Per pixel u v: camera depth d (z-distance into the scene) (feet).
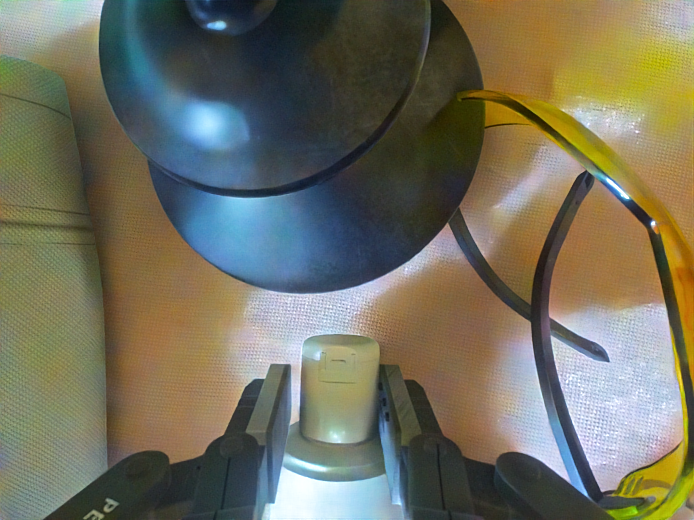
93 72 0.520
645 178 0.465
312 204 0.361
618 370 0.455
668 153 0.465
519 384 0.461
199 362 0.488
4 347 0.386
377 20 0.243
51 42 0.526
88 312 0.451
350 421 0.358
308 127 0.247
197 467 0.264
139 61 0.258
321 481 0.326
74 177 0.453
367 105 0.247
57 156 0.433
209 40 0.237
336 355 0.365
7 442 0.378
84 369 0.436
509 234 0.472
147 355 0.493
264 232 0.384
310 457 0.348
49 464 0.404
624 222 0.464
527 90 0.480
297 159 0.253
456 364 0.467
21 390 0.391
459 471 0.248
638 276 0.459
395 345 0.473
